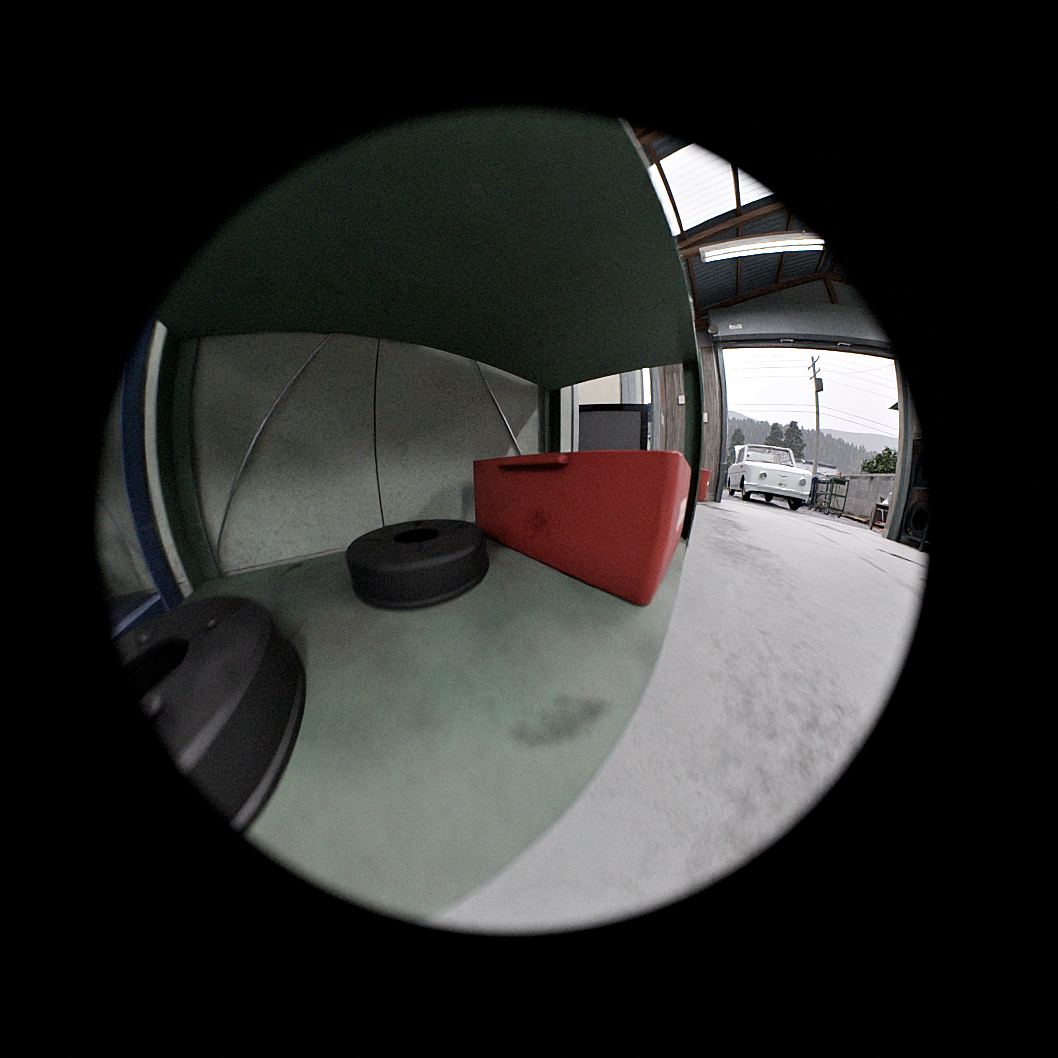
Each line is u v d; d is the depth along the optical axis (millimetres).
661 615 148
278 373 158
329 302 126
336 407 244
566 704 86
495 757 58
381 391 287
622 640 129
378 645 120
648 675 95
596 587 205
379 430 305
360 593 169
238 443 143
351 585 183
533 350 336
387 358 273
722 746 70
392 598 161
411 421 340
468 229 82
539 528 256
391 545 202
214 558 127
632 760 94
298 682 65
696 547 574
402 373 301
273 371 151
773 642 149
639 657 110
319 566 225
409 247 91
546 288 171
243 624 55
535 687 98
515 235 92
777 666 112
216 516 132
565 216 66
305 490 240
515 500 286
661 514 139
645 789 65
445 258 116
